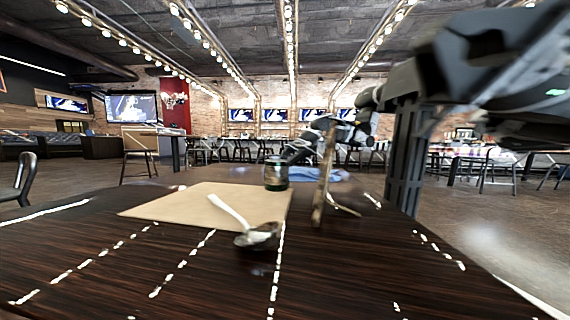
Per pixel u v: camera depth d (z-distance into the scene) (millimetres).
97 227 212
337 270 148
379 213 272
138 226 217
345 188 421
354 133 464
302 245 183
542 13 93
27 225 214
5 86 4839
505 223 1269
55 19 4037
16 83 5025
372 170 3725
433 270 150
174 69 4360
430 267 154
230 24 4092
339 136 433
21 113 5132
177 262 154
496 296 125
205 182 445
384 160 3868
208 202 300
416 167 382
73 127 7127
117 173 2851
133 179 2443
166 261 155
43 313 107
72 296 119
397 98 406
